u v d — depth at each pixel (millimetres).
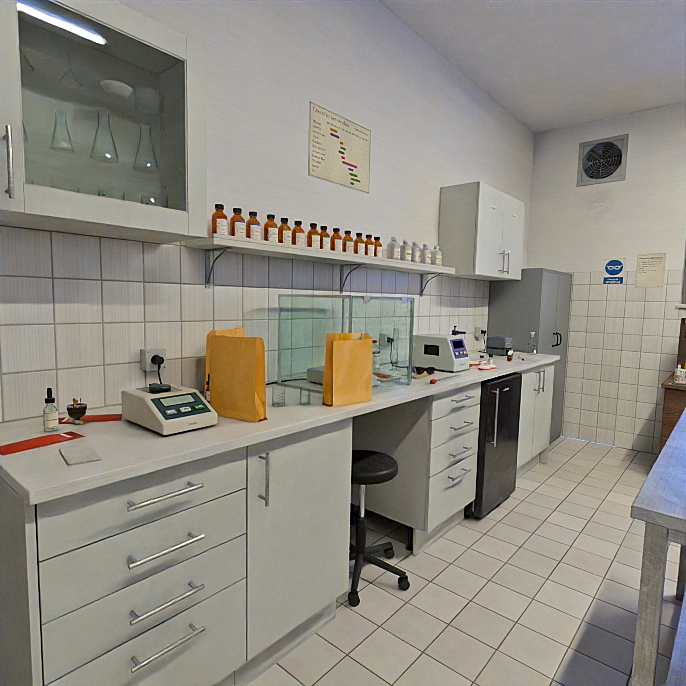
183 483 1223
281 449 1483
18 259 1406
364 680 1567
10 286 1396
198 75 1483
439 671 1612
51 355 1495
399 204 2906
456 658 1673
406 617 1885
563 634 1807
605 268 4217
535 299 3776
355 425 2544
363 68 2543
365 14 2520
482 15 2706
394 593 2038
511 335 3924
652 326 4007
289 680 1560
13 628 1067
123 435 1303
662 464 1218
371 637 1768
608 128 4138
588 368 4361
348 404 1754
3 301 1386
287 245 1961
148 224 1398
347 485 1760
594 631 1827
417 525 2312
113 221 1321
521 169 4379
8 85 1112
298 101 2205
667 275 3916
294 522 1555
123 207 1339
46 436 1243
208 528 1295
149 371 1750
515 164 4260
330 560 1718
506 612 1929
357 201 2594
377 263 2451
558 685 1564
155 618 1192
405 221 2972
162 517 1193
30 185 1165
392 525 2658
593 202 4252
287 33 2122
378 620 1864
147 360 1693
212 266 1873
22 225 1365
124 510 1108
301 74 2206
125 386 1685
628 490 3241
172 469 1195
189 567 1258
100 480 1020
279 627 1541
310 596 1648
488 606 1964
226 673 1385
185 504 1233
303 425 1494
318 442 1615
